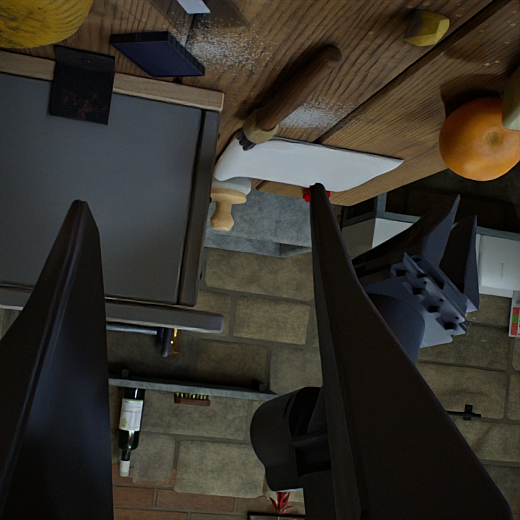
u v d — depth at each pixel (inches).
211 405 89.04
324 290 4.75
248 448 89.84
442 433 3.99
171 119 22.62
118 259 22.10
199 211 22.70
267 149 28.77
